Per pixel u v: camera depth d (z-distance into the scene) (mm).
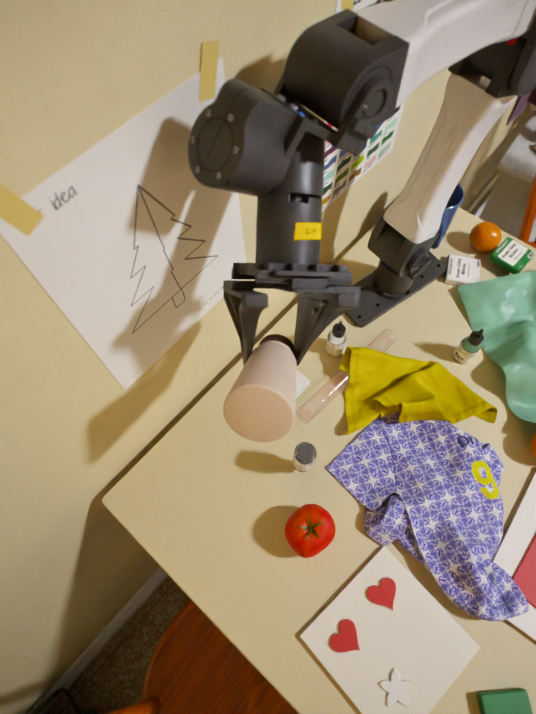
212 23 327
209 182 325
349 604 545
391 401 653
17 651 753
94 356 452
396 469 622
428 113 766
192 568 575
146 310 473
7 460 440
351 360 669
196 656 785
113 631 1153
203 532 595
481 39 389
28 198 296
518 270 749
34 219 309
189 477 630
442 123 522
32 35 242
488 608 523
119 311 440
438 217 612
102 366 472
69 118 287
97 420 526
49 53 254
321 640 528
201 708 752
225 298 444
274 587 562
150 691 759
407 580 555
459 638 524
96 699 1119
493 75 465
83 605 881
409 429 648
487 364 699
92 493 626
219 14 327
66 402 460
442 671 509
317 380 695
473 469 594
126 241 391
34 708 1036
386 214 630
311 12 400
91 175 324
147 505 614
